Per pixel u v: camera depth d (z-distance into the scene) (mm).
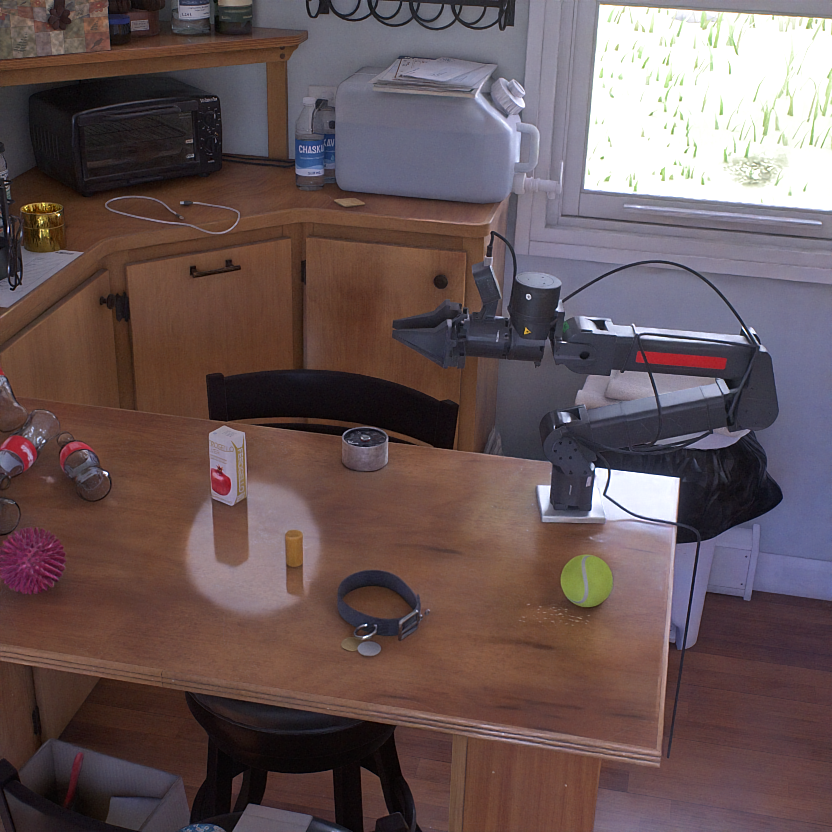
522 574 1708
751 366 1722
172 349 2712
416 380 2870
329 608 1626
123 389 2707
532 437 3291
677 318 3075
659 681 1512
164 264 2626
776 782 2687
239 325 2779
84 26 2637
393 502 1867
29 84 2919
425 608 1631
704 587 3032
